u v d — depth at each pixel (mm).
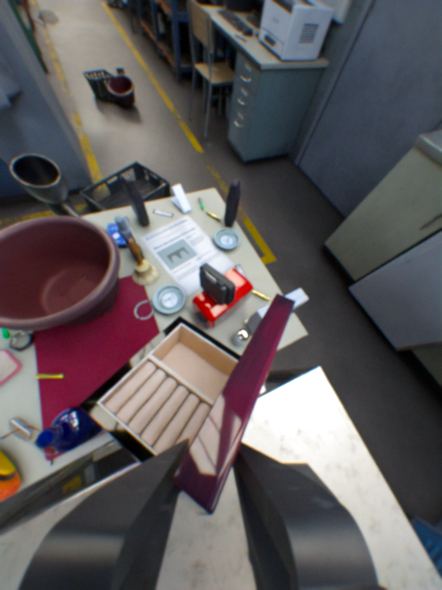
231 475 409
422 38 1152
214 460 67
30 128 1209
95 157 1862
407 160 995
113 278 422
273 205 1903
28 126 1199
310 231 1818
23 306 457
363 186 1699
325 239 1799
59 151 1358
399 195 1074
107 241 452
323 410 484
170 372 190
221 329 561
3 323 349
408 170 1005
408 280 1149
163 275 610
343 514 50
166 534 75
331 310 1489
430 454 1162
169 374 193
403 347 1361
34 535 342
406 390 1304
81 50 2709
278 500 56
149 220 661
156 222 694
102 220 668
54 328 503
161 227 686
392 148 1439
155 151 2016
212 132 2297
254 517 78
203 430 74
